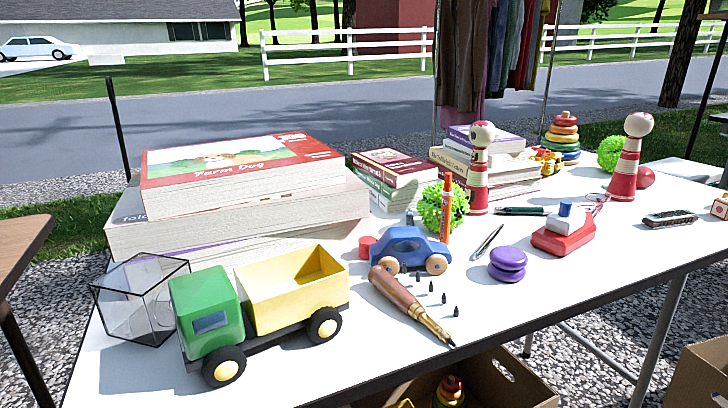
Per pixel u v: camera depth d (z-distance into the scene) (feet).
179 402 1.284
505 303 1.714
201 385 1.345
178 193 1.786
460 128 3.108
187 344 1.259
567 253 2.035
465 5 7.366
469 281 1.871
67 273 6.448
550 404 2.999
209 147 2.343
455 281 1.873
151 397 1.304
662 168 7.340
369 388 1.355
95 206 9.024
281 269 1.650
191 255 1.857
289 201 1.960
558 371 4.381
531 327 1.616
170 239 1.823
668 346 4.688
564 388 4.172
